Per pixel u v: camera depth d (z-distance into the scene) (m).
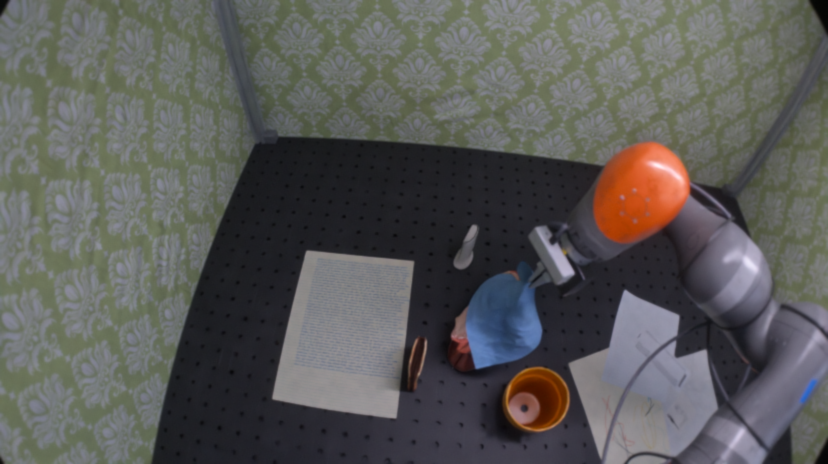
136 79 0.666
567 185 1.263
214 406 0.858
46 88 0.422
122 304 0.706
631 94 1.051
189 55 0.845
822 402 0.634
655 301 1.030
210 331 0.968
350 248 1.119
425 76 1.118
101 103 0.575
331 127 1.319
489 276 1.077
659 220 0.477
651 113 1.092
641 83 1.010
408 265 1.092
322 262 1.093
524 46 0.990
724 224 0.452
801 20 0.620
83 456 0.513
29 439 0.379
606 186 0.518
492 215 1.189
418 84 1.145
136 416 0.723
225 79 1.059
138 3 0.595
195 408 0.850
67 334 0.527
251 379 0.905
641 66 0.962
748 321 0.434
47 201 0.473
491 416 0.870
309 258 1.099
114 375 0.662
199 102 0.943
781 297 0.950
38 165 0.440
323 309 1.017
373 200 1.212
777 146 0.991
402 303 1.031
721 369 0.896
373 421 0.863
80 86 0.505
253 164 1.295
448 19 0.953
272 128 1.338
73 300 0.550
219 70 1.012
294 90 1.194
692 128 1.098
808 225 0.834
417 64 1.085
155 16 0.666
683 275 0.510
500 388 0.908
